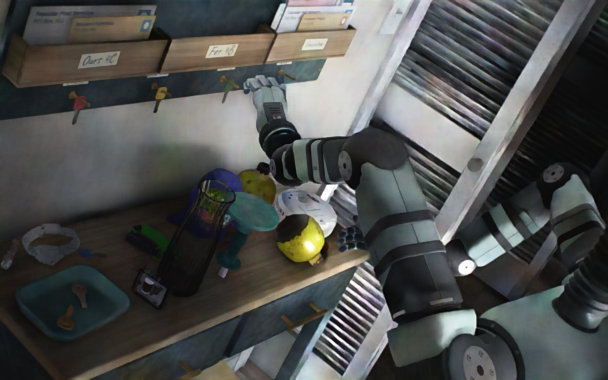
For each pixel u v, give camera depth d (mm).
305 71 1939
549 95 3461
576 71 3389
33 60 1274
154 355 1489
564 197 1564
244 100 1853
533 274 3665
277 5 1709
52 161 1524
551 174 1607
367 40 2087
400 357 1099
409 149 2347
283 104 1555
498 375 1094
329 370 2631
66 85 1416
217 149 1893
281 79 1605
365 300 2514
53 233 1493
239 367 2748
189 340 1555
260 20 1698
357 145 1172
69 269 1489
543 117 3496
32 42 1295
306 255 1780
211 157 1895
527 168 3582
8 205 1510
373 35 2093
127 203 1768
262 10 1683
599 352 1157
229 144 1916
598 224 1490
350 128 2303
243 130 1924
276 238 1796
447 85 2243
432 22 2243
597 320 1184
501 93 2180
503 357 1106
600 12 3295
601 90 3359
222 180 1721
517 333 1126
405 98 2305
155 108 1584
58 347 1371
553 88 3447
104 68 1395
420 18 2200
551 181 1597
